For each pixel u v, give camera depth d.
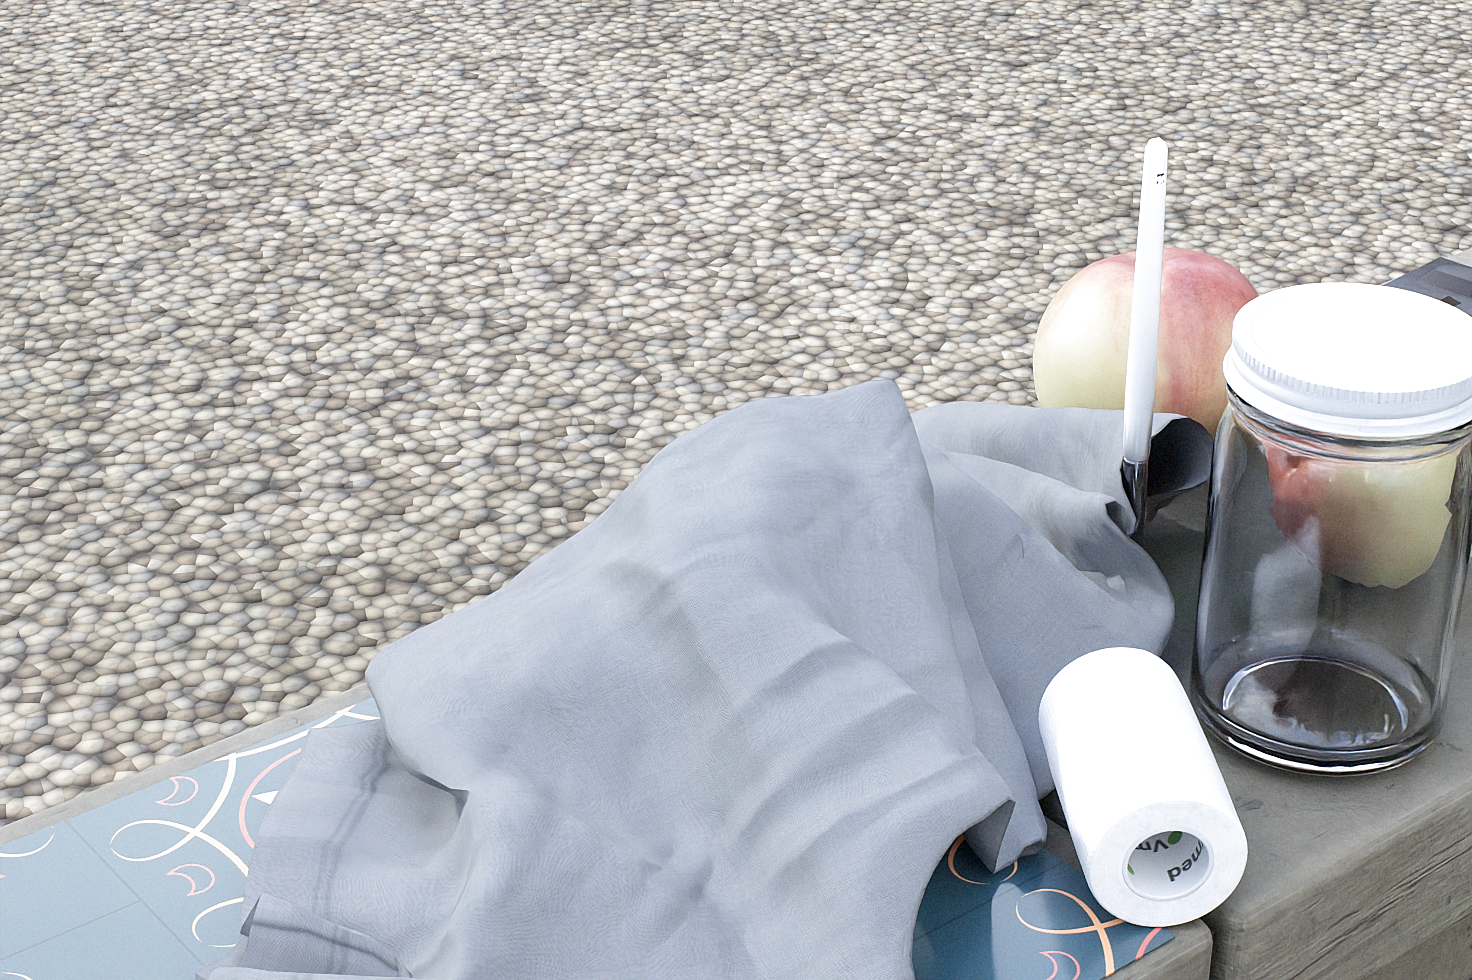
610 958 0.689
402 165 2.428
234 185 2.387
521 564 1.793
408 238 2.280
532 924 0.686
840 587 0.763
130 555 1.805
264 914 0.677
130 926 0.718
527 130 2.505
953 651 0.767
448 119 2.531
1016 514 0.845
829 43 2.719
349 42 2.726
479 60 2.677
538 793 0.713
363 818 0.738
